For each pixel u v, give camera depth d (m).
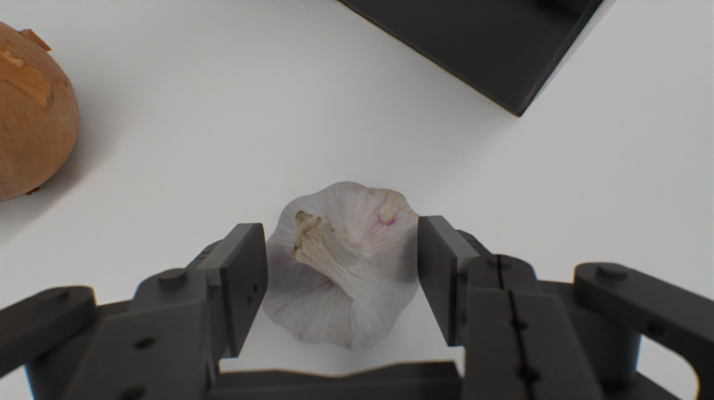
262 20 0.199
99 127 0.178
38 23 0.199
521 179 0.167
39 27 0.198
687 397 0.138
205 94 0.184
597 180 0.167
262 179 0.168
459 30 0.160
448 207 0.163
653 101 0.180
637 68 0.187
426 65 0.188
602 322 0.066
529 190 0.165
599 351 0.067
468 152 0.172
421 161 0.171
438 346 0.144
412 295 0.123
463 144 0.173
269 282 0.120
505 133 0.175
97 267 0.155
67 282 0.153
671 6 0.200
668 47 0.191
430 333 0.146
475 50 0.163
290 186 0.167
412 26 0.177
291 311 0.115
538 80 0.153
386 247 0.113
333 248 0.091
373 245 0.111
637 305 0.059
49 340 0.060
